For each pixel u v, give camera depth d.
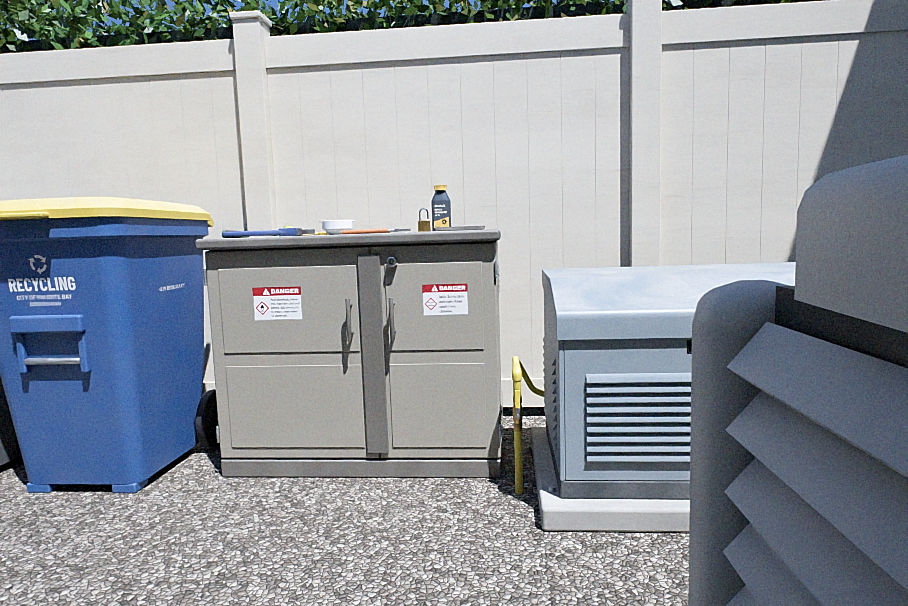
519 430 1.954
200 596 1.463
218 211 2.821
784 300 0.220
